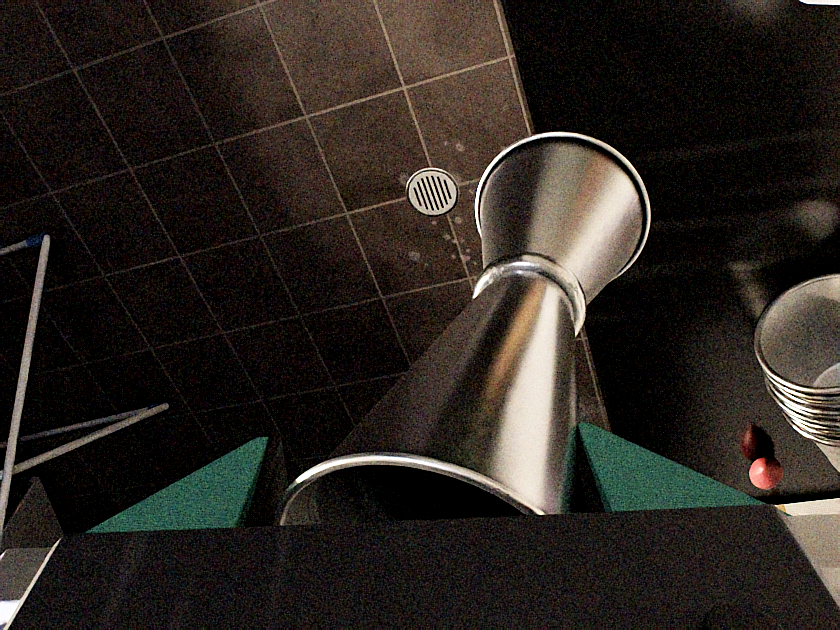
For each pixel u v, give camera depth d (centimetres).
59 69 140.3
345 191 149.0
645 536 7.0
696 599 6.3
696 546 6.9
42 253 158.2
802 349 48.9
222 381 181.2
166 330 173.9
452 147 141.5
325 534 7.2
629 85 42.4
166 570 6.9
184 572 6.8
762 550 6.8
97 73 140.1
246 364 177.3
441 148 141.9
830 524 9.4
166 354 178.1
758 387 53.5
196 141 146.0
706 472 58.7
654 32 40.7
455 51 131.3
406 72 134.3
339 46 132.8
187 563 6.9
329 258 158.3
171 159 148.7
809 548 9.0
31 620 6.4
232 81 138.4
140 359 179.8
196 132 144.9
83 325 175.6
